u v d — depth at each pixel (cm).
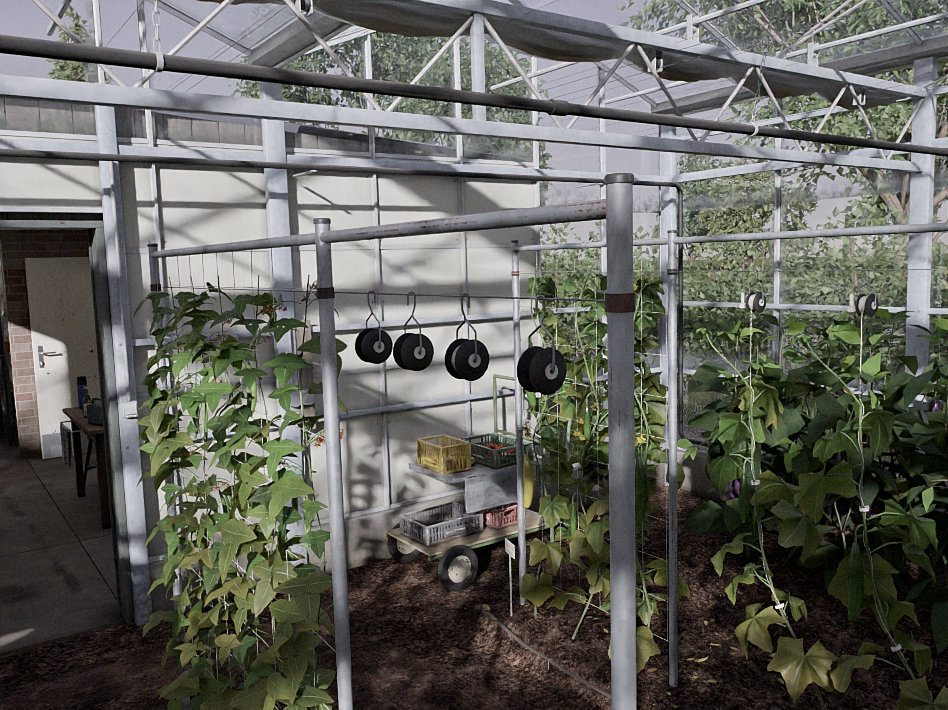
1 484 714.4
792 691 259.2
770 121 547.3
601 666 347.5
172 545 287.2
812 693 321.5
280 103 242.6
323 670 225.6
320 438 195.2
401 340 151.9
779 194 553.7
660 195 635.2
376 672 364.3
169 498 288.1
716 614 395.1
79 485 665.0
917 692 236.6
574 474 592.9
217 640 243.6
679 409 616.6
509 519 487.1
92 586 475.0
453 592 450.0
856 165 424.8
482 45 284.3
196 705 273.8
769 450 442.9
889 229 241.8
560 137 306.6
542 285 389.5
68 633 413.7
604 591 354.6
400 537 473.9
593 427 364.3
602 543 335.1
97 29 394.8
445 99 208.1
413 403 509.6
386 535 486.3
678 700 318.1
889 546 391.7
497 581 464.4
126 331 405.8
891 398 400.6
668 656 356.8
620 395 102.8
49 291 794.9
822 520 471.5
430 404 517.0
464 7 277.7
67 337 807.9
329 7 268.1
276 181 445.1
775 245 556.4
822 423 389.7
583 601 381.6
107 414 417.7
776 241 556.4
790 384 418.5
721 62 366.6
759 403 298.8
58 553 533.0
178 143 421.9
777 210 554.5
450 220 131.7
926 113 461.8
